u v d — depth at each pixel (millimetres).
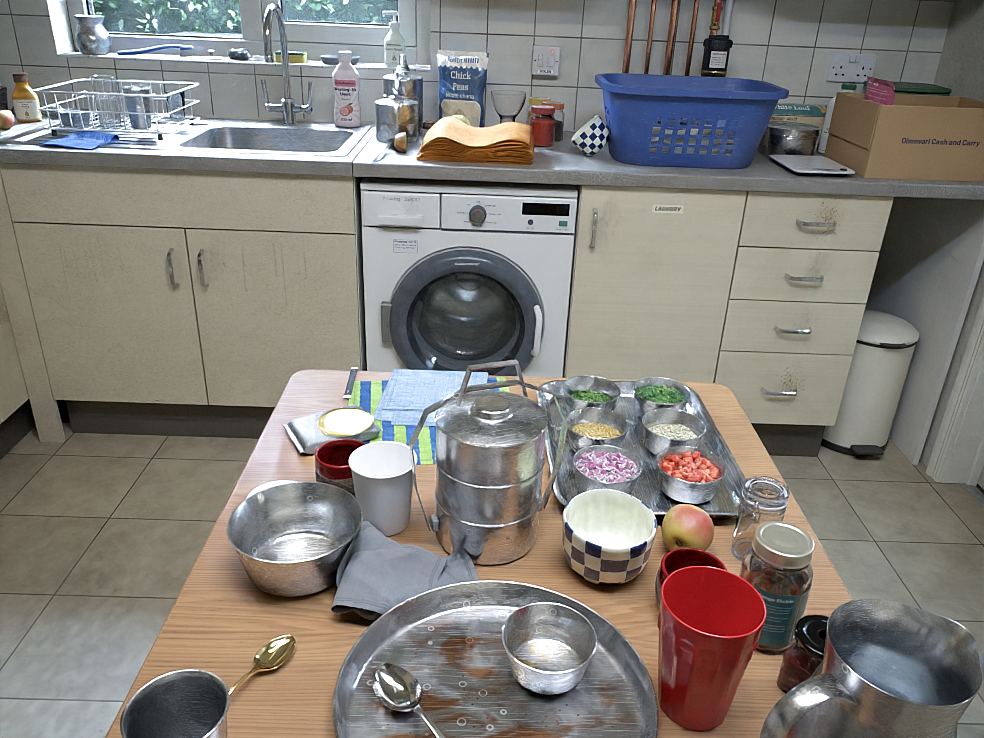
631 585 885
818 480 2450
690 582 731
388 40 2552
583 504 920
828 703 569
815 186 2108
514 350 2325
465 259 2187
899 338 2416
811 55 2545
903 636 604
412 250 2221
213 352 2345
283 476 1051
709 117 2093
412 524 969
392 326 2276
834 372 2372
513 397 921
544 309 2299
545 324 2320
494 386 868
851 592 1995
